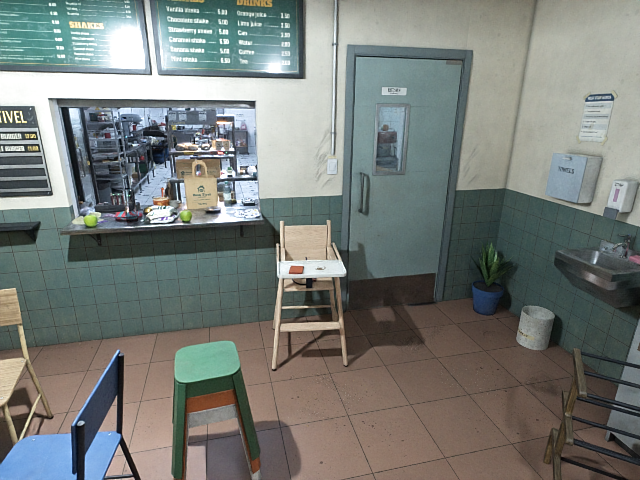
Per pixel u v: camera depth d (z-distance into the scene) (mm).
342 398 2485
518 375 2715
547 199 3071
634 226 2436
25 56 2385
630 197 2403
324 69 2839
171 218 2722
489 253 3489
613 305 2379
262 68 2713
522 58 3165
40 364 2779
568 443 1597
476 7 2952
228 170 4914
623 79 2440
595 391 2569
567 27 2796
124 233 2873
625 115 2443
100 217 2840
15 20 2320
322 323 2721
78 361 2815
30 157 2569
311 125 2942
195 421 1765
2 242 2704
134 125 10630
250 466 1882
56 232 2764
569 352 2969
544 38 2995
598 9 2565
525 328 3008
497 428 2265
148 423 2275
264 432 2220
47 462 1490
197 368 1776
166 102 2827
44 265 2814
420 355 2923
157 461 2033
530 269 3293
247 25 2610
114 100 2748
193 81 2667
